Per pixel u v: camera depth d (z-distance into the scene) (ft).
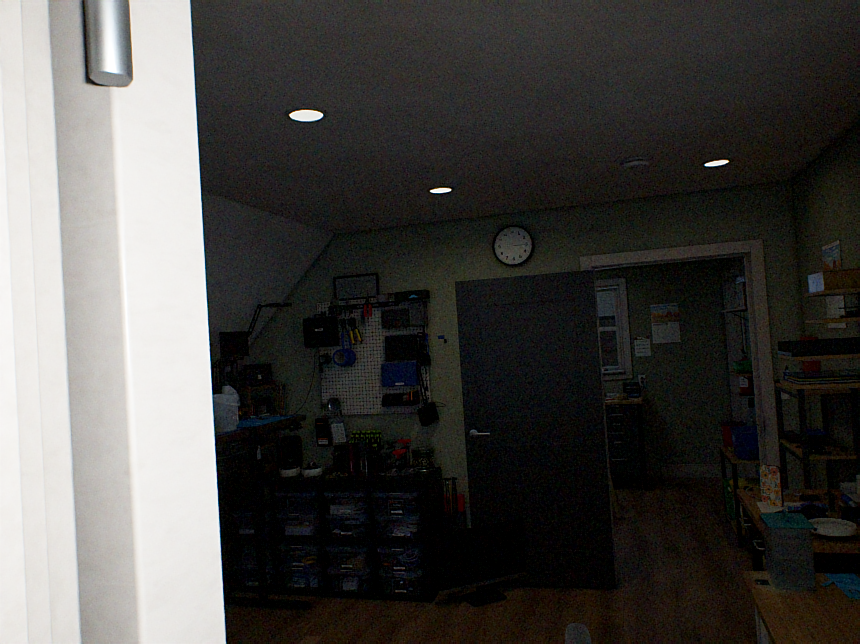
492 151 9.455
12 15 0.547
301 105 7.186
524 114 7.955
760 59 6.741
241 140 8.237
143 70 0.680
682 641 11.060
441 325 14.765
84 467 0.663
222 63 6.020
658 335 23.112
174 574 0.671
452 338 14.690
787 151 10.552
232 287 13.552
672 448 22.970
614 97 7.572
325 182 10.608
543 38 5.937
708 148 10.058
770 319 12.856
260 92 6.752
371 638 11.935
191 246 0.724
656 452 23.120
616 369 23.654
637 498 20.479
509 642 11.430
